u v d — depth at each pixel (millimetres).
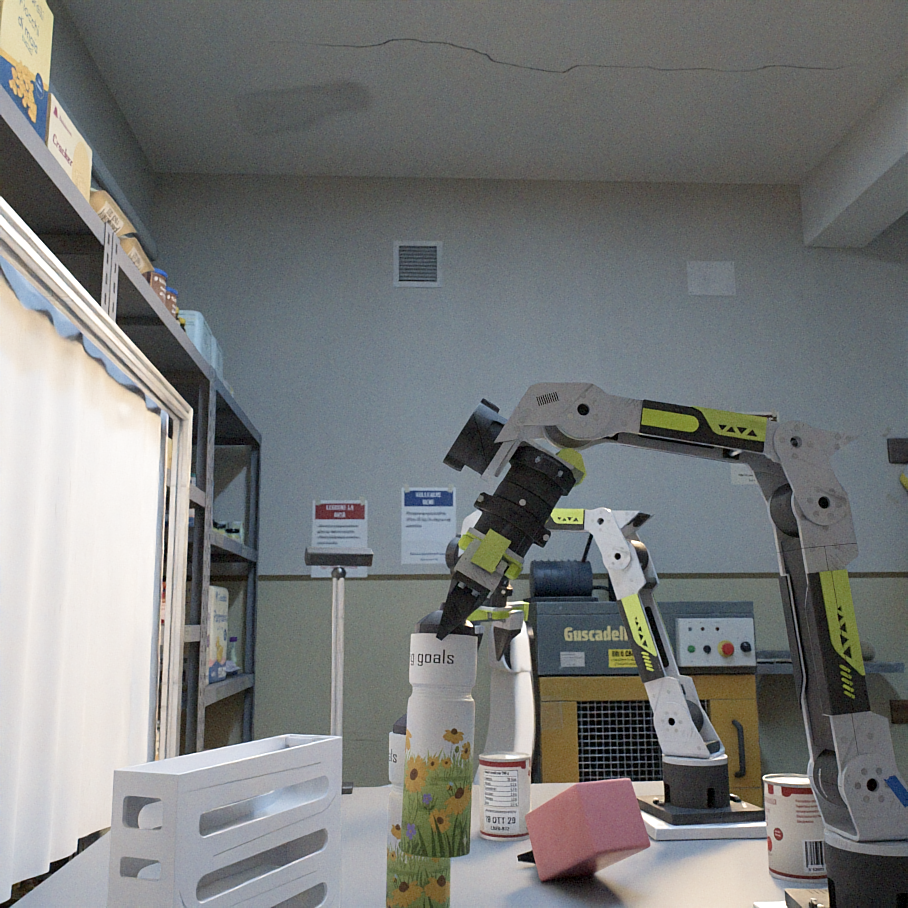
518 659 2382
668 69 3062
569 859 1021
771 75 3101
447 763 810
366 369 3646
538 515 862
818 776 879
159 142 3503
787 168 3743
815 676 880
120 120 3272
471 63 3021
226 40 2892
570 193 3818
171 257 3679
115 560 1436
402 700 3441
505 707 2573
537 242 3774
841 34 2886
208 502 2538
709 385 3712
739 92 3200
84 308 1140
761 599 3579
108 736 1392
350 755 3398
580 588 3317
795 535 918
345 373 3638
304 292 3685
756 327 3765
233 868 906
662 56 2991
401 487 3575
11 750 1035
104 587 1398
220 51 2948
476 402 3648
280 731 3399
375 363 3652
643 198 3832
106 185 3041
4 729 1028
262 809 953
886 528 3653
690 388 3706
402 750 889
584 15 2786
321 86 3145
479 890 1039
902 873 814
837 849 848
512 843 1257
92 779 1346
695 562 3589
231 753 917
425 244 3740
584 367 3696
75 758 1238
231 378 3610
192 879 757
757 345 3752
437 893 867
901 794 838
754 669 2926
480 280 3734
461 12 2768
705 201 3845
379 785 3386
